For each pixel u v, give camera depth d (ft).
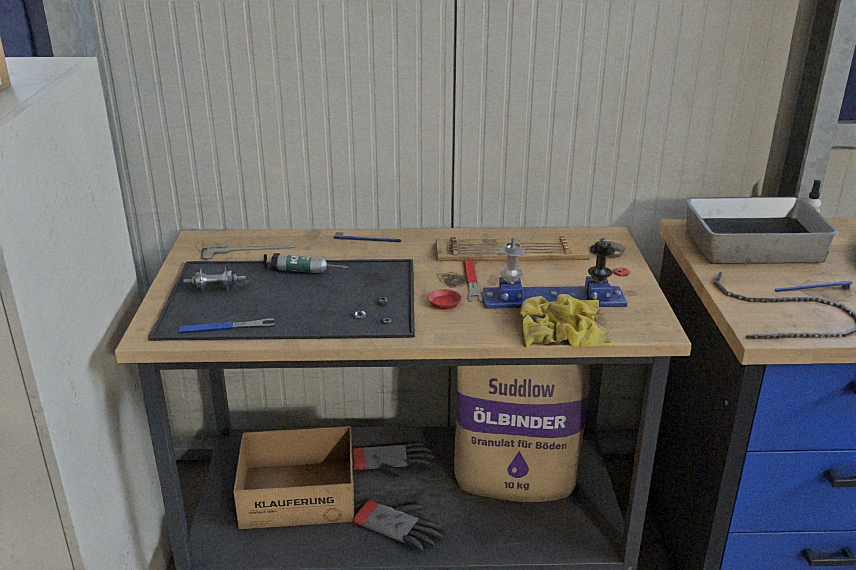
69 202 5.637
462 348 5.852
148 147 7.679
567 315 6.018
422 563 6.982
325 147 7.720
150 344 5.873
